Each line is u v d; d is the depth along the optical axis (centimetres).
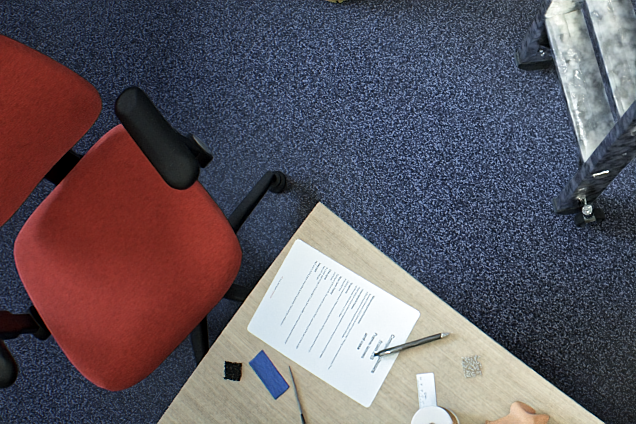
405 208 243.0
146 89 255.9
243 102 253.3
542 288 235.9
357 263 165.2
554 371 230.0
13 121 167.1
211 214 188.3
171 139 167.1
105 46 260.6
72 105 176.1
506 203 242.4
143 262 185.0
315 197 244.8
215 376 160.1
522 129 247.8
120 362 180.9
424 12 258.4
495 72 252.5
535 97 250.1
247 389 159.3
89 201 189.4
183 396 159.2
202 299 186.6
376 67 254.4
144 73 257.3
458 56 254.2
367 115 250.6
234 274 190.3
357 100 251.9
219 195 246.0
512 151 246.2
